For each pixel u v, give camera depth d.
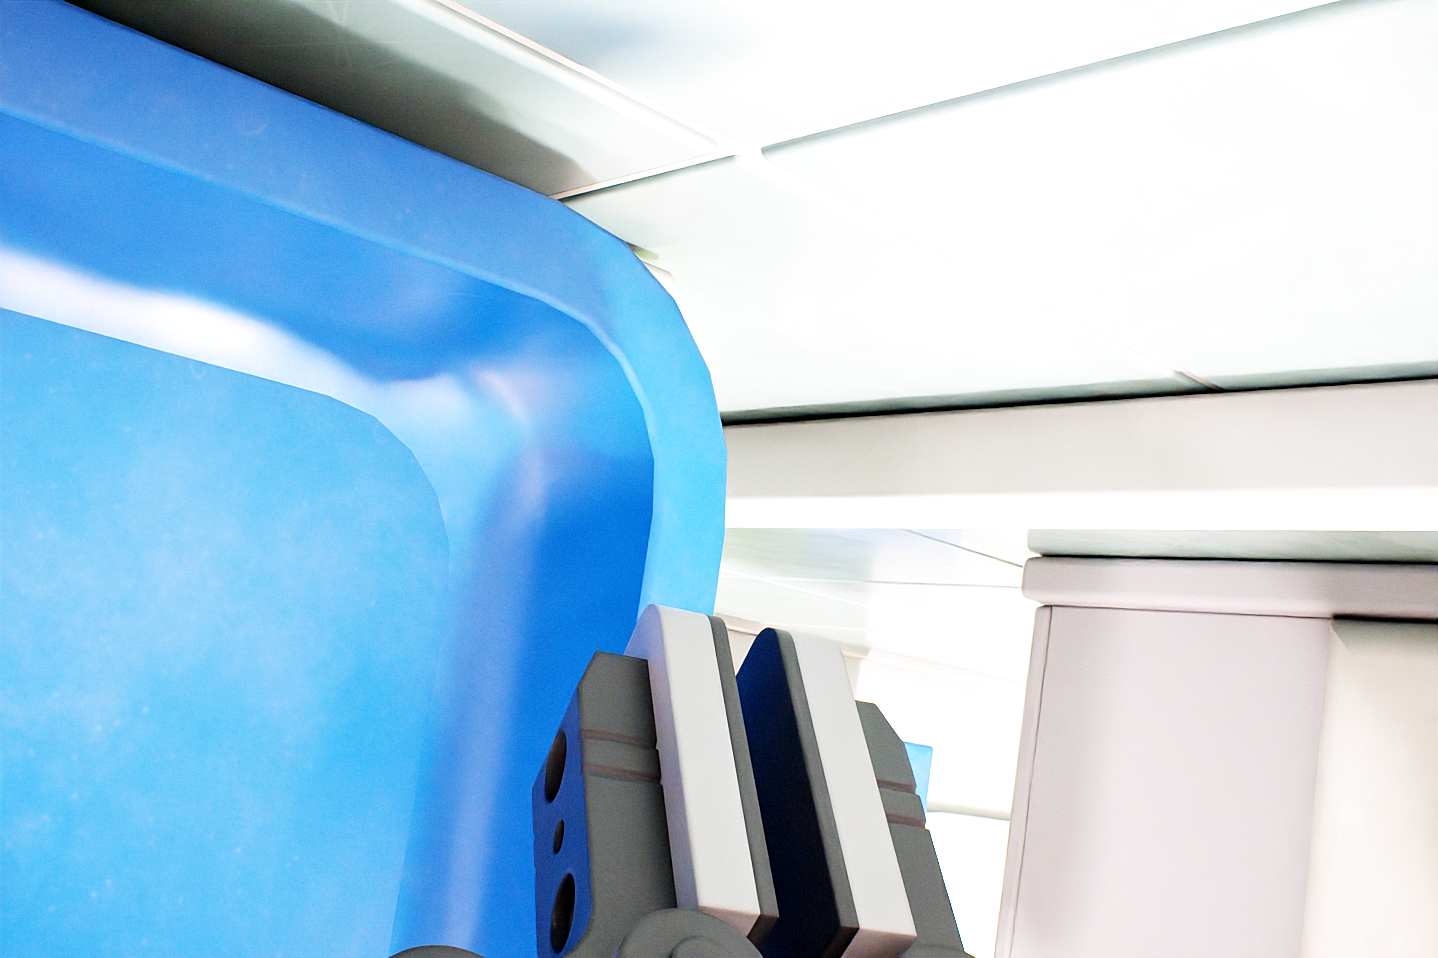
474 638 0.178
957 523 0.284
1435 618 0.337
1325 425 0.215
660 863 0.126
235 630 0.160
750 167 0.172
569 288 0.165
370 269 0.156
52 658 0.148
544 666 0.177
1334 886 0.334
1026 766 0.411
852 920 0.123
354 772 0.169
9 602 0.145
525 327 0.168
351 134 0.148
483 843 0.175
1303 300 0.185
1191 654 0.384
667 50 0.145
